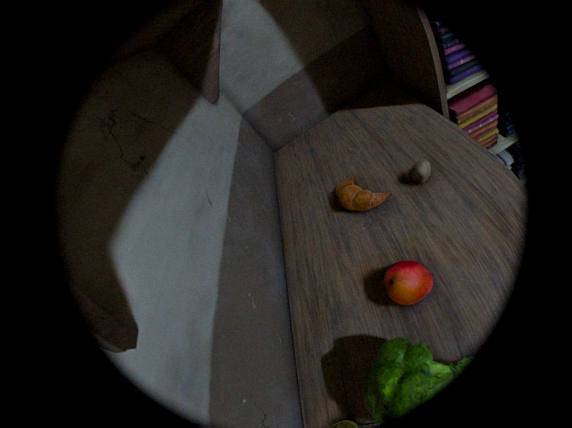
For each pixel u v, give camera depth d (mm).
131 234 250
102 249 210
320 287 458
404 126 580
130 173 286
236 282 375
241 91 779
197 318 274
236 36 644
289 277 519
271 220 616
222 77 733
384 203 483
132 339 192
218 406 227
